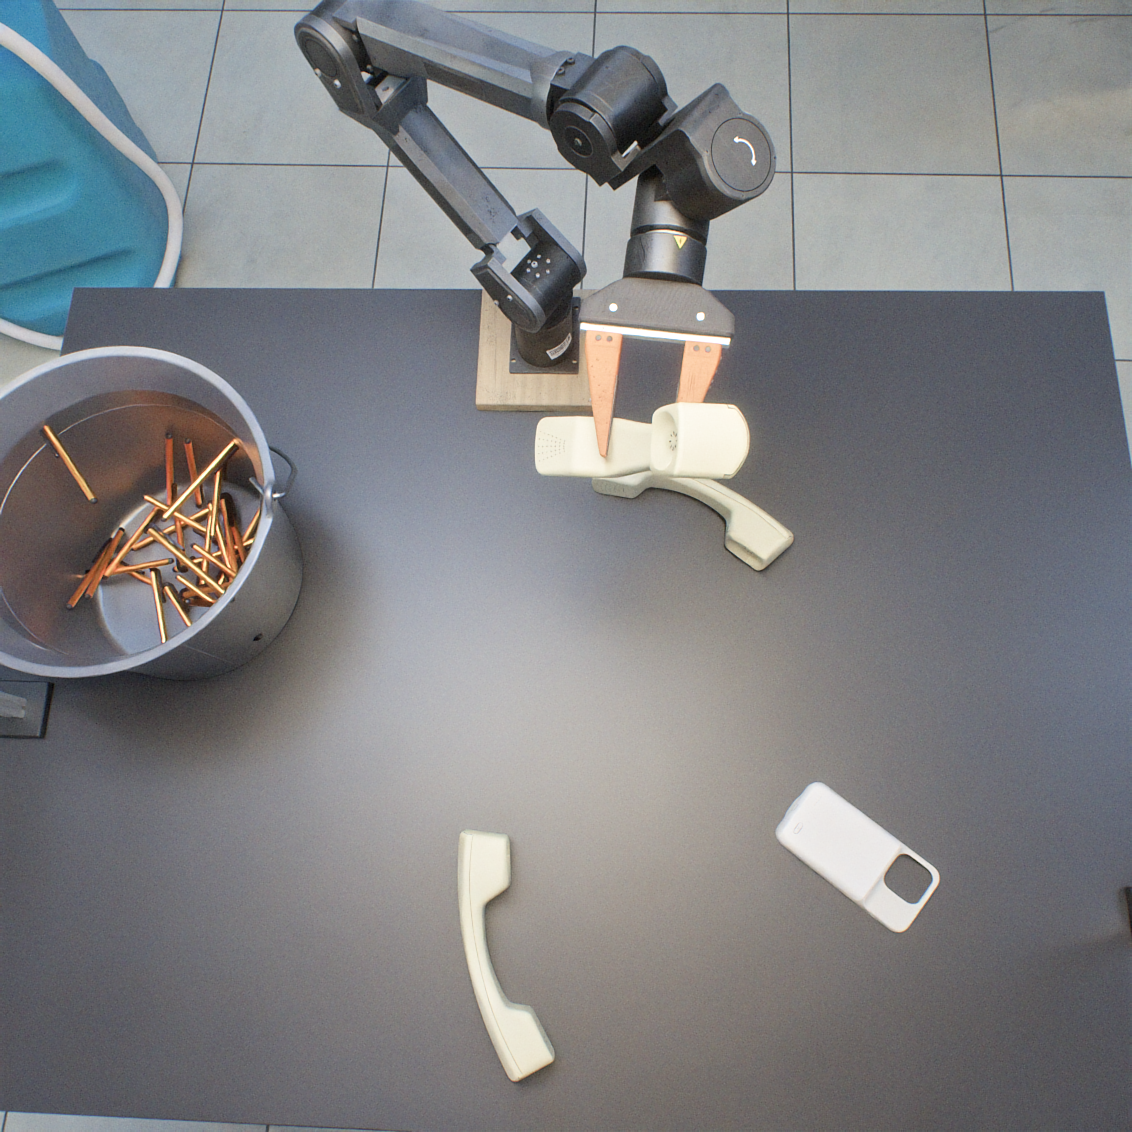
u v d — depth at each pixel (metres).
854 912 0.917
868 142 2.095
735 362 1.096
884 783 0.951
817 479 1.049
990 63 2.142
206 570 1.021
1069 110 2.095
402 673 1.007
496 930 0.928
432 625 1.021
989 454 1.048
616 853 0.943
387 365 1.116
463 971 0.918
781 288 1.999
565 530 1.045
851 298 1.113
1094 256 1.986
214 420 0.917
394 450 1.083
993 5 2.189
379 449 1.084
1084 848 0.924
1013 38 2.159
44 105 1.569
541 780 0.968
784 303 1.115
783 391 1.082
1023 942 0.902
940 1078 0.872
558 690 0.994
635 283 0.708
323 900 0.943
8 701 0.975
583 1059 0.891
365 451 1.085
